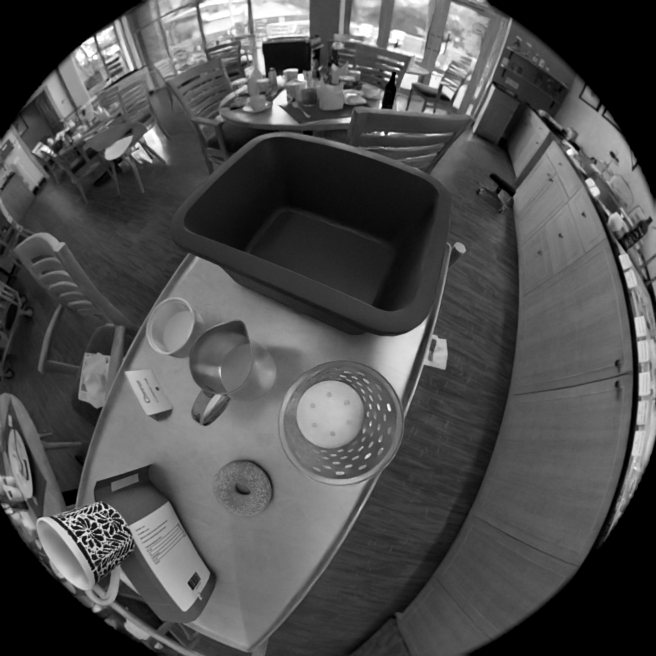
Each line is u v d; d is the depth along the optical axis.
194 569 0.189
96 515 0.122
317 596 0.733
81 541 0.077
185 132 2.036
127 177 1.785
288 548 0.244
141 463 0.276
